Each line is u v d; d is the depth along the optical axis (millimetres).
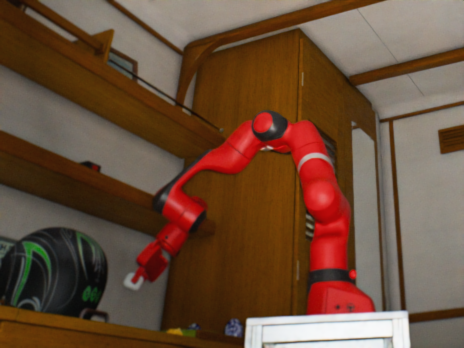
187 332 1779
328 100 2780
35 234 1582
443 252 2951
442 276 2894
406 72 3055
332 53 2943
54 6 2143
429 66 3013
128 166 2279
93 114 2183
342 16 2688
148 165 2381
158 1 2528
